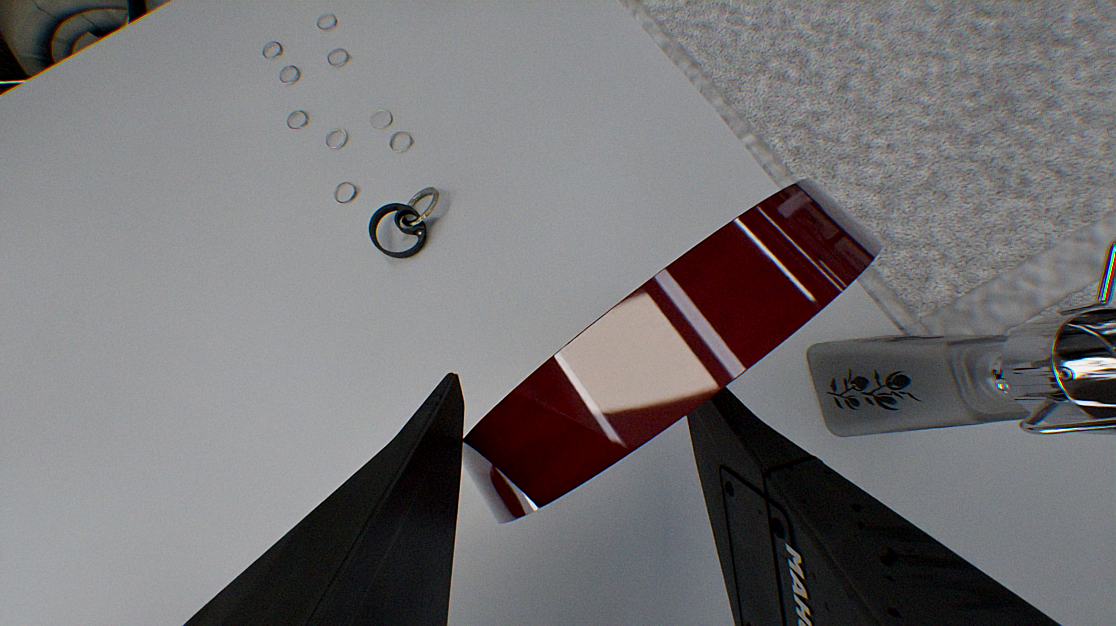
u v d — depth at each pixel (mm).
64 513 277
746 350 74
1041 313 231
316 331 288
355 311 288
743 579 77
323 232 307
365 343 281
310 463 265
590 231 281
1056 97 261
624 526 234
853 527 54
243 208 322
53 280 327
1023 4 279
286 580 56
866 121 272
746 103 286
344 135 327
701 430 92
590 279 273
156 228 327
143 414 288
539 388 85
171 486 273
